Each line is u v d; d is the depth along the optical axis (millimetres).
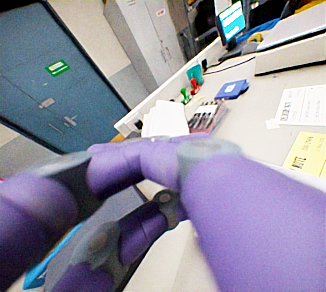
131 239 53
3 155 1288
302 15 358
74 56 1540
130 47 1700
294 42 297
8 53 1203
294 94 268
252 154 219
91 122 1858
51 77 1447
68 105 1621
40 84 1401
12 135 1296
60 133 1637
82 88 1678
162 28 1753
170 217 67
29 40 1270
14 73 1257
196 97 519
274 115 257
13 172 1369
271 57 338
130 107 2145
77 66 1584
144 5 1507
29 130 1433
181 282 148
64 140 1686
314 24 278
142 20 1535
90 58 1582
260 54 349
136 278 172
